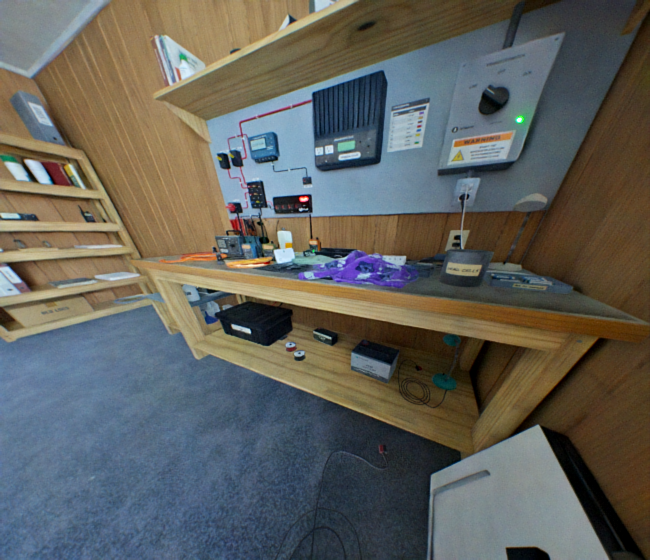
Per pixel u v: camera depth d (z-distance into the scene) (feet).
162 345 4.568
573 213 1.751
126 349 4.407
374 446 2.449
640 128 1.298
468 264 1.471
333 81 2.387
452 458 2.324
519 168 2.094
